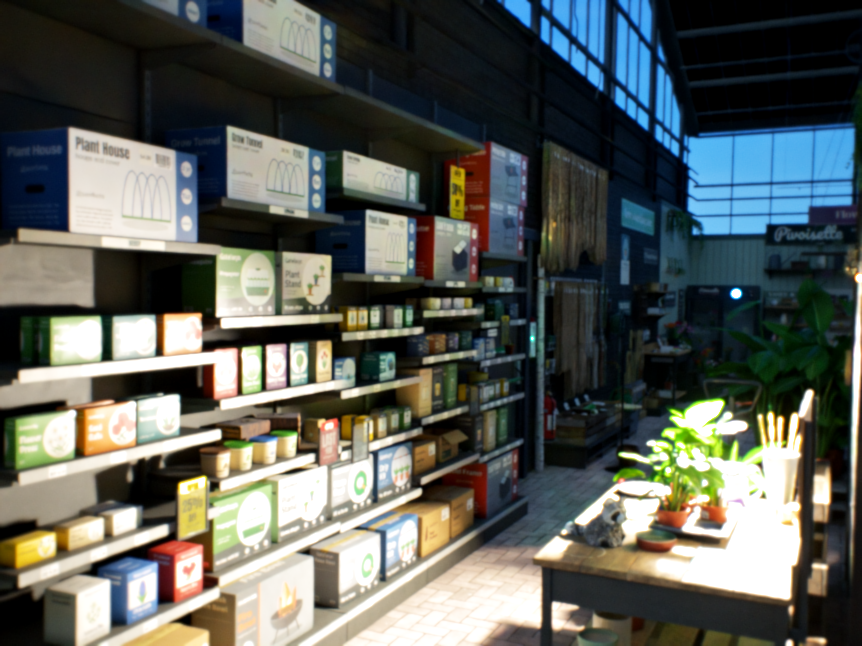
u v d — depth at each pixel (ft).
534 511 23.498
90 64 11.242
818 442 23.196
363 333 15.147
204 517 11.356
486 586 17.524
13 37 10.215
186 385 13.056
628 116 38.535
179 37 11.325
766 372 22.599
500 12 25.683
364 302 17.859
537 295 28.326
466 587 17.444
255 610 12.616
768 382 23.484
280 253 13.213
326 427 14.008
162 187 10.656
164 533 10.788
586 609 16.376
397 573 16.664
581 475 28.204
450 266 18.599
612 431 32.297
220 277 11.918
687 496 12.459
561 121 31.650
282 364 13.294
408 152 19.490
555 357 29.898
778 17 46.456
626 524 12.588
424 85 20.499
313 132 15.970
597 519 11.522
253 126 14.345
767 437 23.994
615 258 38.603
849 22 46.016
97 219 9.759
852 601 12.257
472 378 22.431
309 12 13.424
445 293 20.545
